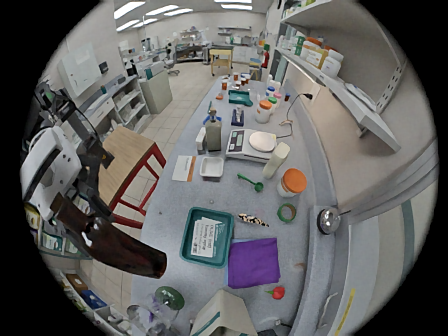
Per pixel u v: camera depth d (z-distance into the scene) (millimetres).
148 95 1666
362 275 144
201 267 281
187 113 2052
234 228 353
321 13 107
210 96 742
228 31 3270
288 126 628
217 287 249
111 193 370
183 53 4392
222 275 272
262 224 346
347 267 149
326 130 416
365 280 125
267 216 377
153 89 1631
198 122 591
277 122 636
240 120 586
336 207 296
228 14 2595
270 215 379
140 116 1798
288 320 160
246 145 470
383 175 144
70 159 65
